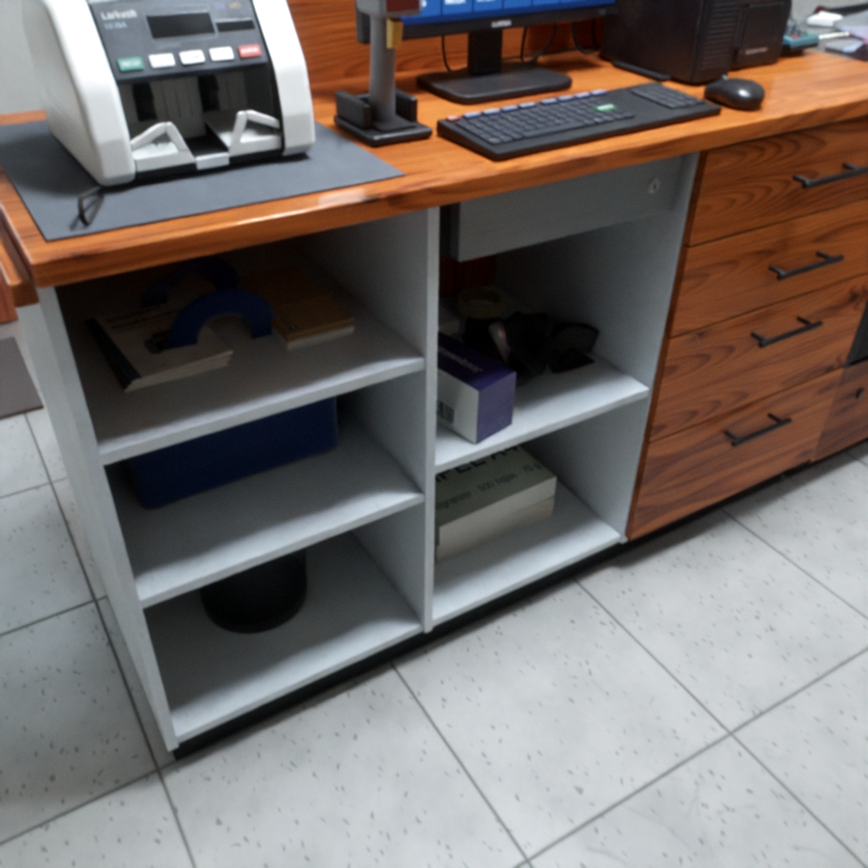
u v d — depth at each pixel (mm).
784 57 1675
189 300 1393
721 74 1491
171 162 1040
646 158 1238
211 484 1390
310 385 1187
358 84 1476
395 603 1633
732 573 1851
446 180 1086
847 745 1510
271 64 1161
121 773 1448
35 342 1211
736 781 1449
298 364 1233
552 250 1712
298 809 1398
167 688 1469
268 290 1366
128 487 1408
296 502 1381
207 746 1493
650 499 1737
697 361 1575
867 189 1575
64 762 1464
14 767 1456
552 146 1183
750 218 1441
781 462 1952
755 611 1762
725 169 1346
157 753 1479
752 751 1497
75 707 1554
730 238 1441
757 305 1583
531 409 1521
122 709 1551
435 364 1262
